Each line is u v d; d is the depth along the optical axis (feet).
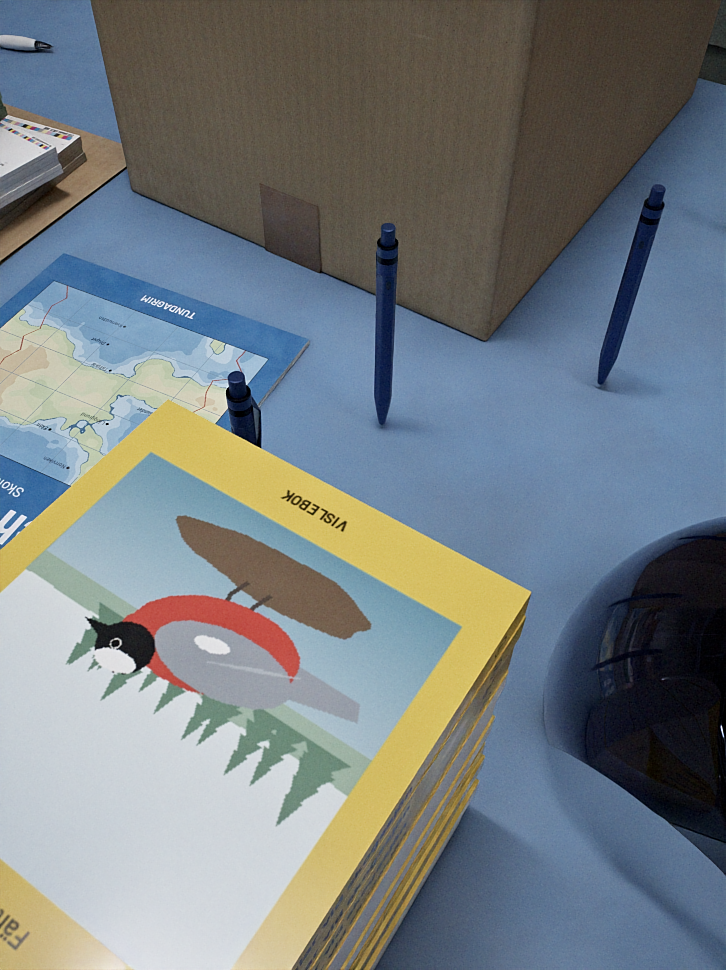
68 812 0.669
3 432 1.720
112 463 0.884
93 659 0.749
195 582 0.798
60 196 2.222
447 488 1.658
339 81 1.664
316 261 2.029
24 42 2.685
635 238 1.543
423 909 1.203
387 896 0.887
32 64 2.663
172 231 2.148
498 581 0.801
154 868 0.645
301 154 1.840
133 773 0.689
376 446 1.722
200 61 1.825
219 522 0.840
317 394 1.808
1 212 2.117
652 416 1.777
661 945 1.177
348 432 1.744
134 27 1.866
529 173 1.667
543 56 1.473
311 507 0.852
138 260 2.077
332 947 0.717
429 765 0.733
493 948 1.173
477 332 1.898
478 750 1.014
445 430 1.749
